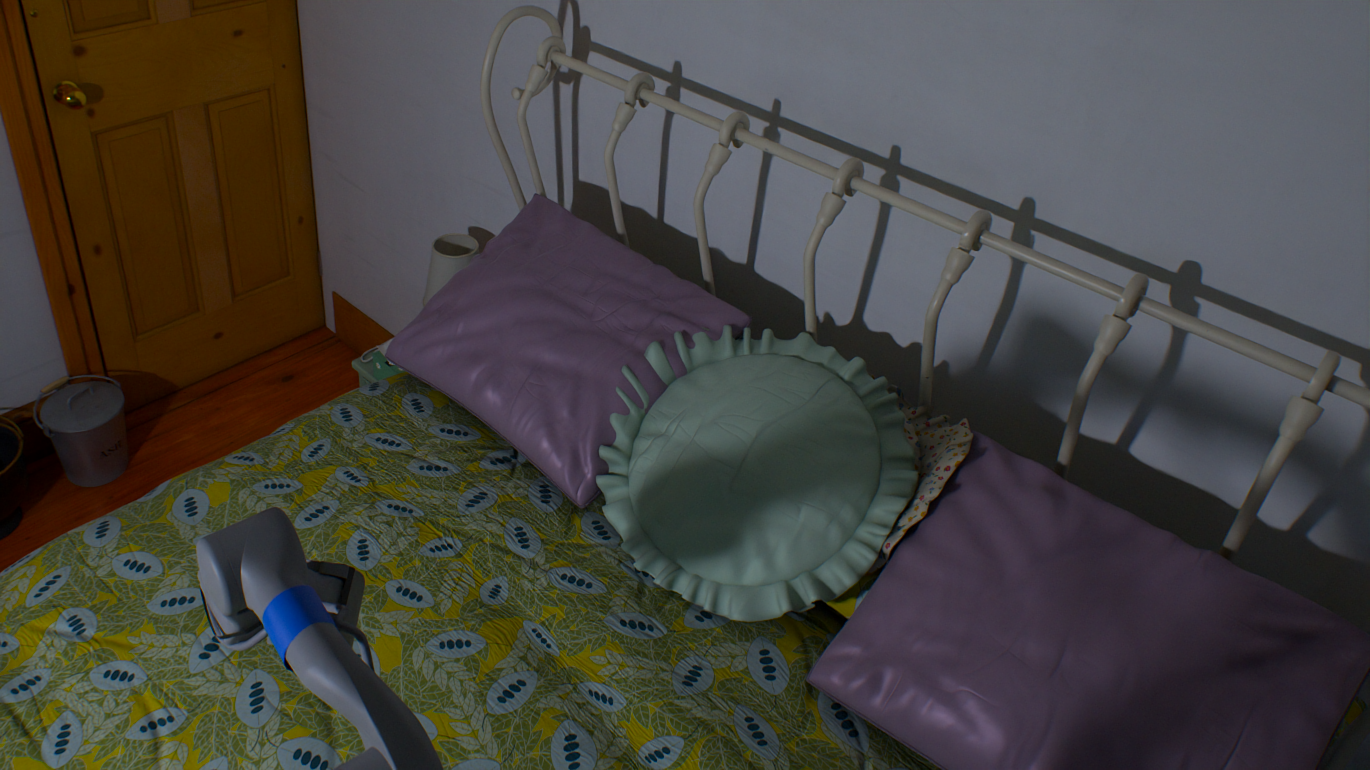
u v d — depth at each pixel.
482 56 2.241
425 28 2.352
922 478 1.482
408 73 2.459
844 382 1.581
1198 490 1.450
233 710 1.280
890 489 1.455
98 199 2.531
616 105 2.003
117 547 1.516
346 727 1.267
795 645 1.419
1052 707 1.182
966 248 1.409
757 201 1.836
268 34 2.683
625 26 1.916
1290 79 1.206
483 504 1.601
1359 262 1.219
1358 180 1.192
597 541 1.558
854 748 1.293
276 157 2.867
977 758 1.195
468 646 1.369
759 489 1.456
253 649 1.353
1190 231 1.340
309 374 3.040
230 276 2.910
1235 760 1.127
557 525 1.581
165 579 1.460
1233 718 1.148
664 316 1.705
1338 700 1.157
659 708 1.305
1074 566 1.286
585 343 1.692
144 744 1.236
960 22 1.462
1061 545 1.306
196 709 1.281
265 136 2.805
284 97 2.794
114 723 1.265
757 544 1.432
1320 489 1.336
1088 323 1.480
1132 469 1.509
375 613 1.409
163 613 1.406
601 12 1.947
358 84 2.631
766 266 1.873
